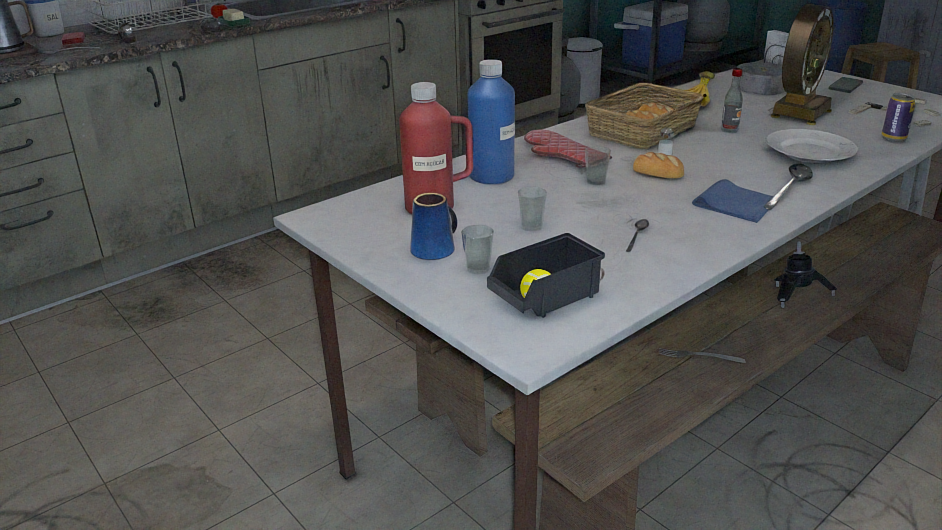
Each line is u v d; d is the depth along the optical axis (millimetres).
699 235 1596
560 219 1674
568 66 4348
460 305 1379
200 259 3142
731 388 1653
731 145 2046
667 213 1690
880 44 4243
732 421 2220
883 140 2066
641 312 1347
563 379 1693
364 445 2167
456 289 1427
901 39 4243
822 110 2218
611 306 1366
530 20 3757
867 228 2297
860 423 2195
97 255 2828
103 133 2687
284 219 1702
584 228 1634
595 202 1746
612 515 1617
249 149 3080
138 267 3018
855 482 1995
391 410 2297
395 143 3546
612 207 1722
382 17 3261
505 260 1369
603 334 1291
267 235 3320
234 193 3106
